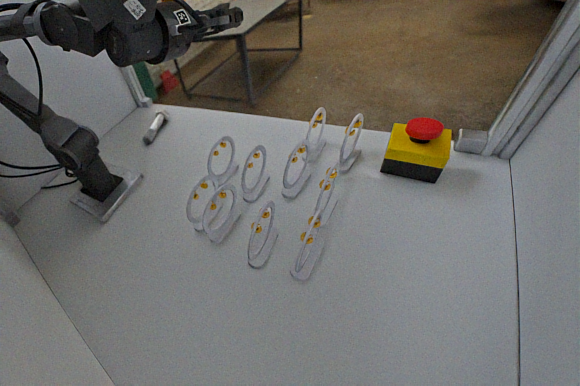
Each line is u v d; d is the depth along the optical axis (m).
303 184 0.394
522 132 0.267
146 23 0.260
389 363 0.209
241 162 0.495
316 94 1.951
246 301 0.304
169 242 0.419
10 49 0.566
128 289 0.379
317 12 3.351
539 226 0.206
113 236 0.475
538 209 0.214
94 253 0.460
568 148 0.198
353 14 2.865
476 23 1.835
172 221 0.450
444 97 1.420
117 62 0.288
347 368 0.219
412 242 0.274
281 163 0.453
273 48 2.679
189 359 0.278
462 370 0.186
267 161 0.470
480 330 0.198
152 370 0.283
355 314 0.248
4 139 0.609
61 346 0.261
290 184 0.384
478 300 0.213
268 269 0.323
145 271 0.393
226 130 0.593
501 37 1.601
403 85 1.641
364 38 2.332
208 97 2.414
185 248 0.398
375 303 0.248
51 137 0.466
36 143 0.670
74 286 0.419
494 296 0.210
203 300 0.326
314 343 0.245
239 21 0.317
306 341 0.249
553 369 0.146
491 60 1.482
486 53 1.546
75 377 0.224
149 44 0.275
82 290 0.407
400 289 0.247
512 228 0.240
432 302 0.228
